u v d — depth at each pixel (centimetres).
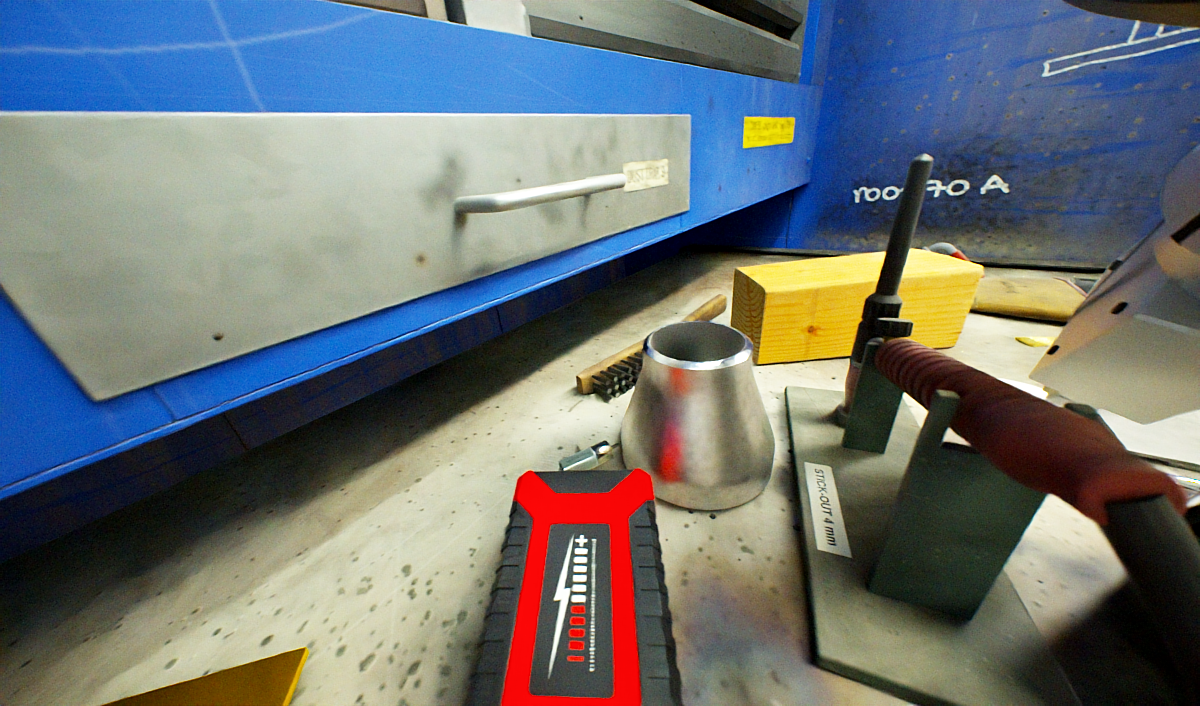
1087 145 48.8
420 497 28.8
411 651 19.3
